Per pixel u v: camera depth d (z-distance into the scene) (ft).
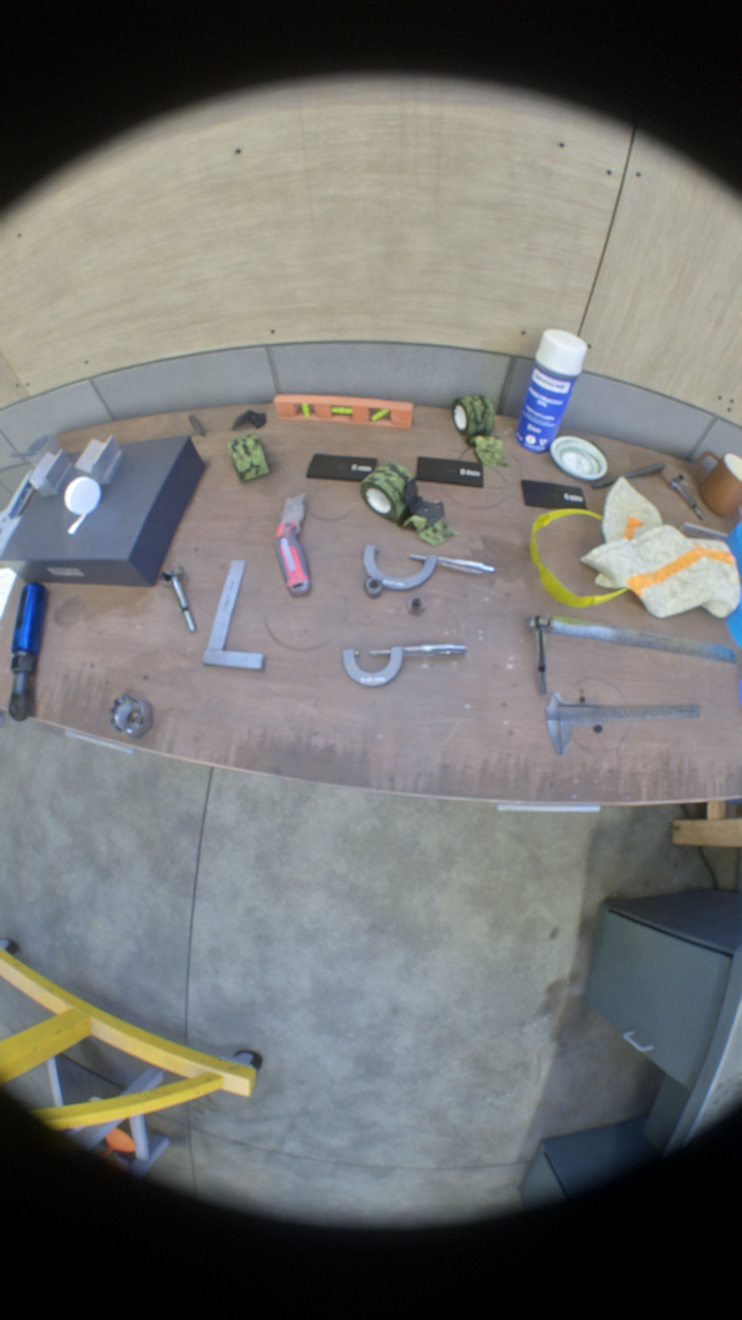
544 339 1.358
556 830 3.834
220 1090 2.620
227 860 3.772
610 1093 2.416
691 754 1.332
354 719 1.427
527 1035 2.941
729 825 2.812
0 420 1.981
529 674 1.475
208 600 1.613
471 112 0.542
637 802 1.280
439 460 1.856
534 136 0.592
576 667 1.481
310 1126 2.458
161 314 1.496
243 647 1.533
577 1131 2.194
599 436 1.992
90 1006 2.597
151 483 1.568
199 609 1.599
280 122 0.605
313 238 1.175
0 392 1.734
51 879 3.539
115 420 2.214
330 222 1.099
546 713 1.413
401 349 1.748
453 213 1.017
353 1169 2.125
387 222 1.092
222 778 4.098
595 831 3.801
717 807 3.073
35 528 1.526
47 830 3.775
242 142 0.675
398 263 1.287
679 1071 1.295
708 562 1.412
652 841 3.702
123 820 3.888
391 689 1.465
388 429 1.976
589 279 1.171
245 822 3.928
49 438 1.959
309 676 1.487
